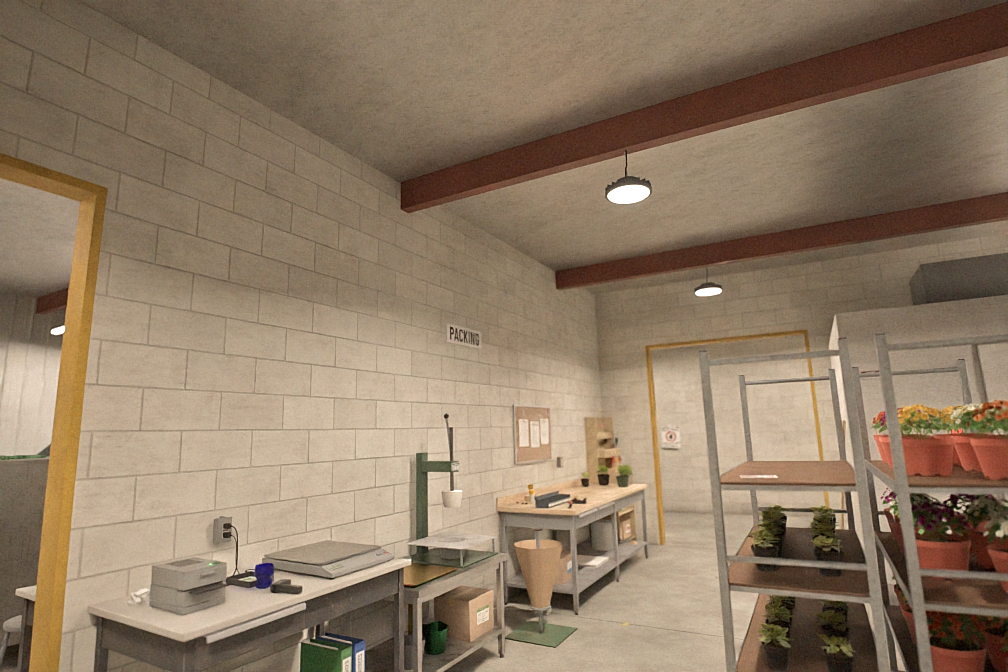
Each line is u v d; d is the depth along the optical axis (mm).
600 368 8254
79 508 2289
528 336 6273
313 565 2708
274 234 3352
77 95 2462
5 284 7023
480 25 2771
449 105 3455
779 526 2937
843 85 2962
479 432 5129
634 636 4197
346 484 3625
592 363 8024
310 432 3417
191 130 2944
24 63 2289
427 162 4183
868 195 4978
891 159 4290
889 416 2000
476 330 5285
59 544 2207
